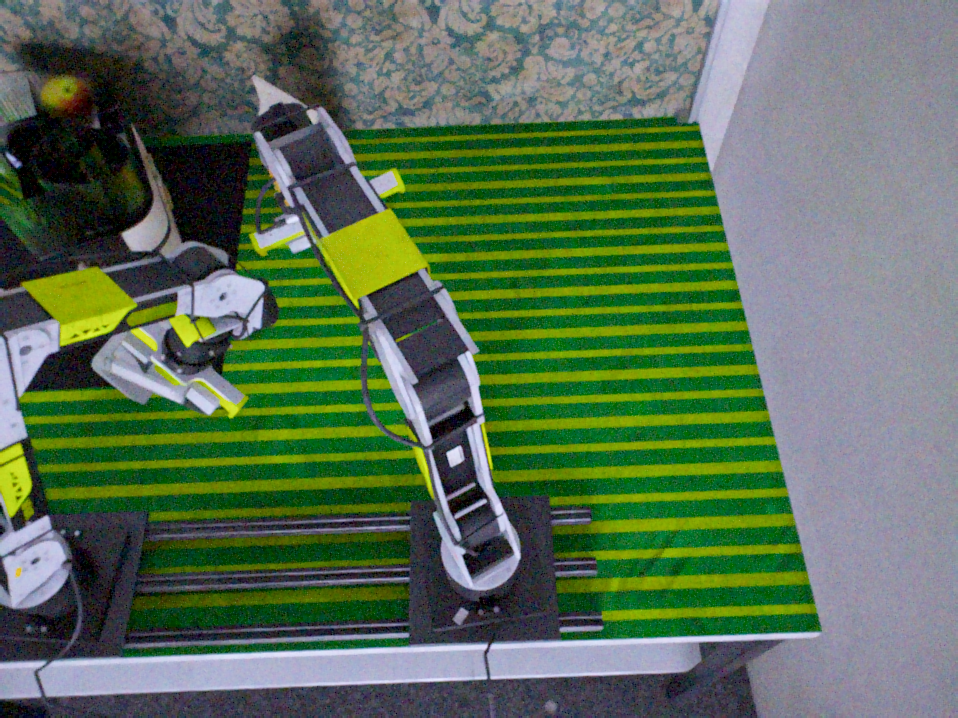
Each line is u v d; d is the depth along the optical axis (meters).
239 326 0.921
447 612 0.956
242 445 1.120
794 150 1.288
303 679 1.511
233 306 0.874
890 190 1.012
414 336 0.629
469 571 0.892
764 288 1.457
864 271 1.092
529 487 1.078
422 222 1.319
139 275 0.802
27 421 1.148
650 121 1.426
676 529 1.044
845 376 1.168
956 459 0.915
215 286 0.831
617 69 1.335
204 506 1.076
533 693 1.699
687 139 1.401
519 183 1.358
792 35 1.266
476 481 0.863
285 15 1.226
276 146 0.770
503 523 0.874
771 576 1.010
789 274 1.342
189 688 1.508
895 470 1.049
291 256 1.289
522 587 0.969
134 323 0.775
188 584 1.002
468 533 0.861
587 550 1.033
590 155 1.387
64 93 1.174
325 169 0.731
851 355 1.146
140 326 0.785
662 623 0.984
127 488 1.092
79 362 1.196
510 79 1.346
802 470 1.346
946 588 0.953
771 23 1.344
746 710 1.673
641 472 1.086
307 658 1.530
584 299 1.233
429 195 1.349
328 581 1.000
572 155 1.388
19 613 0.968
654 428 1.119
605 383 1.157
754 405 1.133
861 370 1.120
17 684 1.519
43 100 1.190
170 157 1.408
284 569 1.009
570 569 1.000
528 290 1.244
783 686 1.508
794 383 1.353
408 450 1.110
